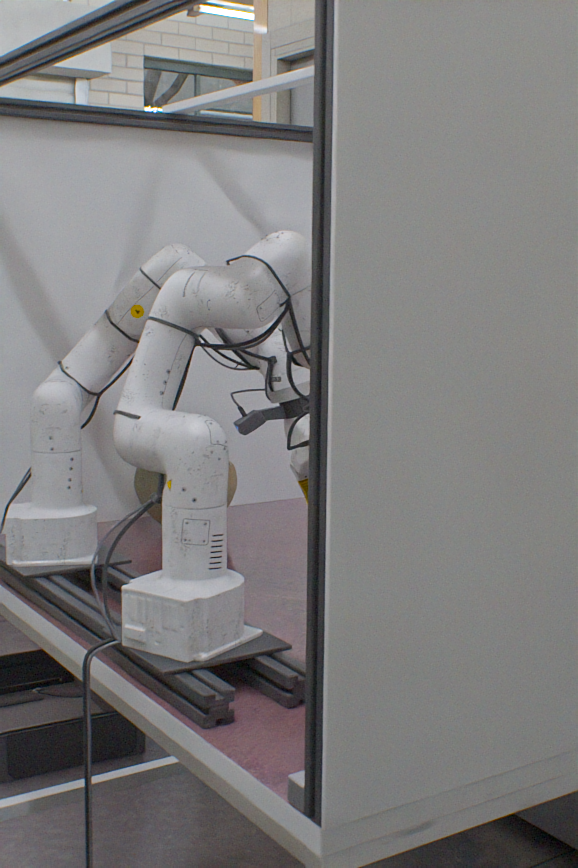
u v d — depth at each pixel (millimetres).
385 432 975
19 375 2073
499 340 1035
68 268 2098
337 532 960
